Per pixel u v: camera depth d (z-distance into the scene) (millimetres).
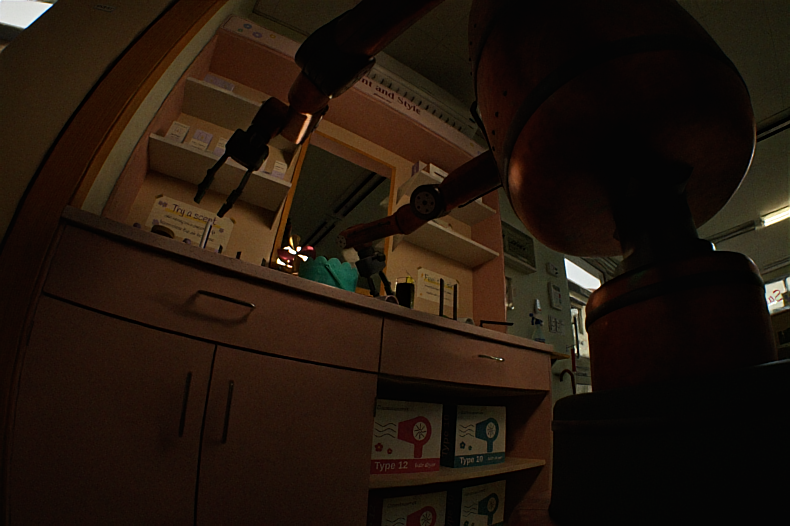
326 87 472
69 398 418
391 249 1524
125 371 501
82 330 468
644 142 261
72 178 498
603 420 216
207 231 835
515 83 330
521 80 320
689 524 132
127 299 539
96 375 464
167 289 593
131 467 450
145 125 809
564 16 274
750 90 1364
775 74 1150
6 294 370
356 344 810
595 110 258
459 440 1031
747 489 116
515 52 327
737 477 124
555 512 249
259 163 739
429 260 1640
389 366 844
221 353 624
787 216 2309
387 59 1642
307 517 609
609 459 201
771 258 3301
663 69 215
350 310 828
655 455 171
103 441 434
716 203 329
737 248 3250
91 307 490
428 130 1574
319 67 446
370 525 839
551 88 283
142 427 489
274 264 1175
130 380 502
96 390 456
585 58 252
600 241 433
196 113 1117
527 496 1123
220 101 1072
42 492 319
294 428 663
